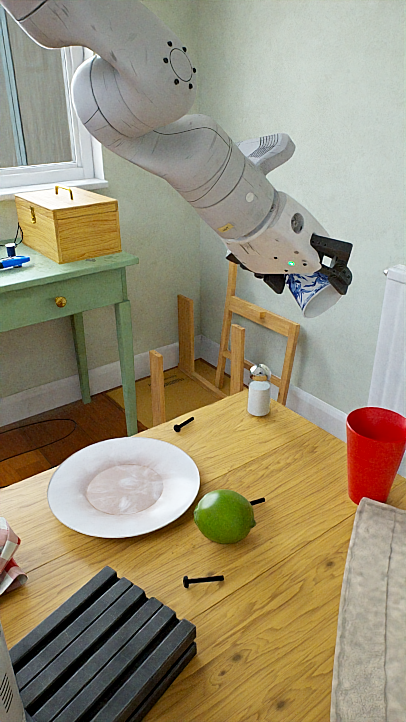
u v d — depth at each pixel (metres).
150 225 2.304
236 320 2.438
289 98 1.850
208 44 2.092
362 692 0.487
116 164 2.114
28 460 2.010
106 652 0.484
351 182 1.743
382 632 0.537
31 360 2.199
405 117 1.537
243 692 0.492
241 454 0.804
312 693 0.490
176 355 2.637
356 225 1.774
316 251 0.595
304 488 0.736
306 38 1.729
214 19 2.030
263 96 1.941
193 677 0.504
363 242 1.770
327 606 0.571
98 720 0.432
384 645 0.525
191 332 2.446
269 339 2.290
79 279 1.672
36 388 2.251
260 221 0.547
